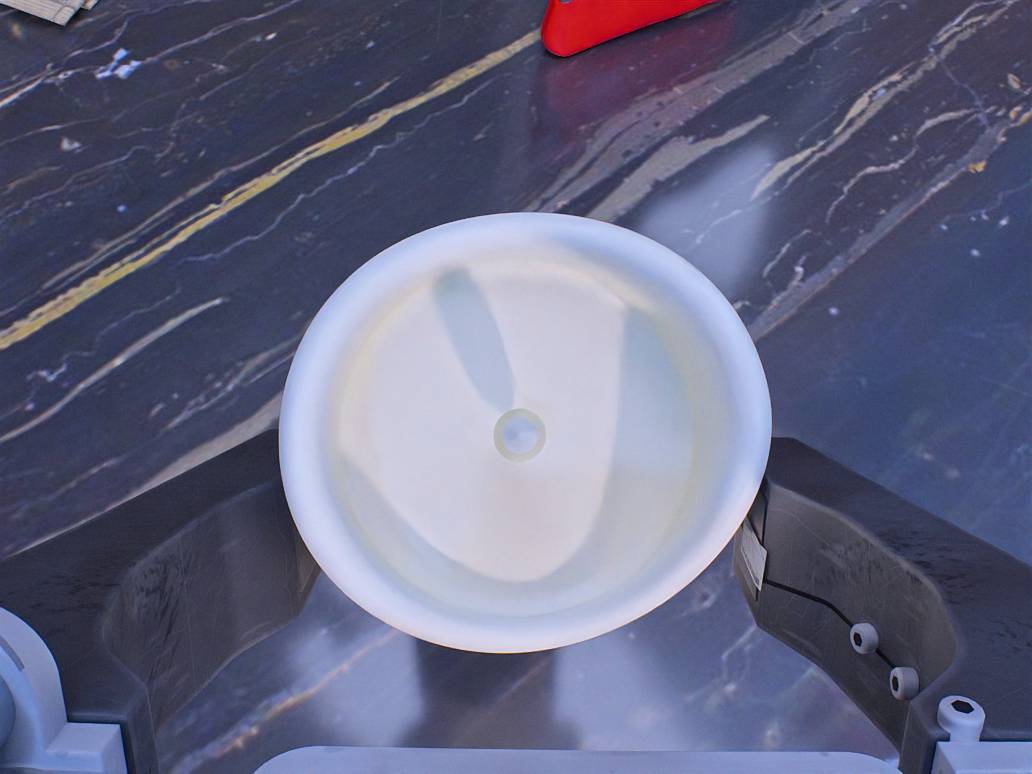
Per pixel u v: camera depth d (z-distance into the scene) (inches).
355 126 17.01
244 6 18.47
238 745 11.81
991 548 4.53
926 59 18.56
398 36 18.21
